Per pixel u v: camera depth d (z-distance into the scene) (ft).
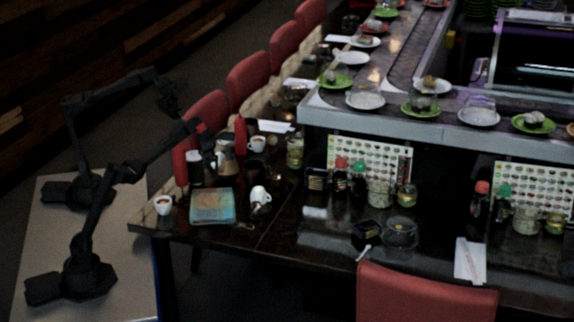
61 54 14.043
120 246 8.012
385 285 6.611
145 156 7.324
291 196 8.516
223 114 10.635
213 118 10.402
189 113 9.869
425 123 7.904
